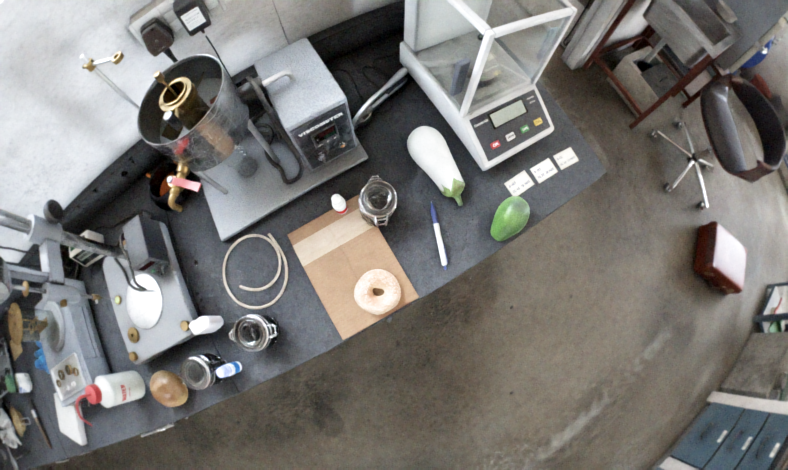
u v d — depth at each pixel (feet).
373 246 2.081
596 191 5.156
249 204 2.102
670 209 5.067
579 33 5.038
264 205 2.099
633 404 4.149
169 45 1.349
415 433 4.213
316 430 4.218
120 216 2.156
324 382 4.425
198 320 1.732
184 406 1.791
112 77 1.411
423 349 4.554
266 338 1.716
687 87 5.452
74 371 1.502
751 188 5.216
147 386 1.811
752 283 4.566
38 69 0.924
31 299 1.927
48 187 1.584
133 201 2.188
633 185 5.191
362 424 4.255
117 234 2.116
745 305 4.444
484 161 2.059
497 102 2.026
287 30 2.037
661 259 4.818
